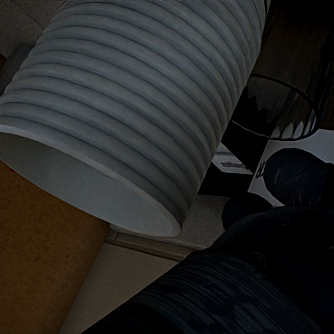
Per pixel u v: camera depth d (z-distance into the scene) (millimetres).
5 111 155
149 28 160
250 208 151
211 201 595
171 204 160
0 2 485
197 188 179
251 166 444
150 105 153
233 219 153
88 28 161
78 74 151
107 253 720
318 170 130
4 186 634
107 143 144
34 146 210
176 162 161
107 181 226
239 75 185
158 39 159
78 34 161
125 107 150
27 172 211
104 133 147
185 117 160
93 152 143
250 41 190
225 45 174
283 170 133
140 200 218
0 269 632
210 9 170
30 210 659
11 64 531
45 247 676
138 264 655
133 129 151
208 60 168
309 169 130
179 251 613
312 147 341
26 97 153
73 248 707
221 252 52
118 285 659
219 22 172
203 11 168
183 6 165
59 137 142
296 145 350
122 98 150
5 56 606
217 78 171
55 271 687
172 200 163
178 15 166
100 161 142
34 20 489
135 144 148
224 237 55
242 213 151
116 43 156
